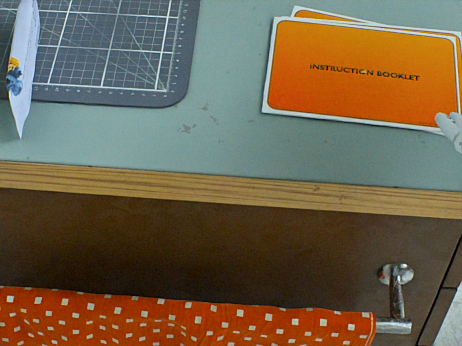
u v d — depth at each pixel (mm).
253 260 885
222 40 857
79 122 788
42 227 866
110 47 844
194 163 762
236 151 772
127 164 760
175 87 813
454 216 777
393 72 831
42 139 775
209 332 854
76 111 796
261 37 861
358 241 847
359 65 836
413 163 768
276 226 836
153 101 802
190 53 841
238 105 805
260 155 770
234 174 757
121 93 808
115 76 821
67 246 889
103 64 830
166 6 882
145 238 868
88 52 840
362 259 871
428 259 863
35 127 784
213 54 845
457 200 759
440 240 836
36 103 802
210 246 871
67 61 832
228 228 844
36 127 784
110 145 773
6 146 770
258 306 851
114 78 819
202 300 954
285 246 862
